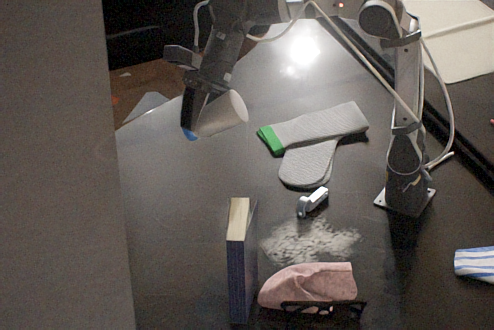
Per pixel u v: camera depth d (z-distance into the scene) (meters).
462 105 2.540
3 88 1.225
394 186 2.275
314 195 2.319
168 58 2.139
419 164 2.219
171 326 2.068
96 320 1.441
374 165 2.419
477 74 2.632
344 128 2.497
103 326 1.451
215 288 2.142
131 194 2.364
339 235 2.249
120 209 1.368
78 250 1.374
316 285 2.101
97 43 1.242
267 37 2.828
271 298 2.073
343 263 2.116
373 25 2.071
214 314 2.089
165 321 2.078
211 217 2.301
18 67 1.219
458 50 2.713
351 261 2.190
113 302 1.437
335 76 2.686
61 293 1.397
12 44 1.203
